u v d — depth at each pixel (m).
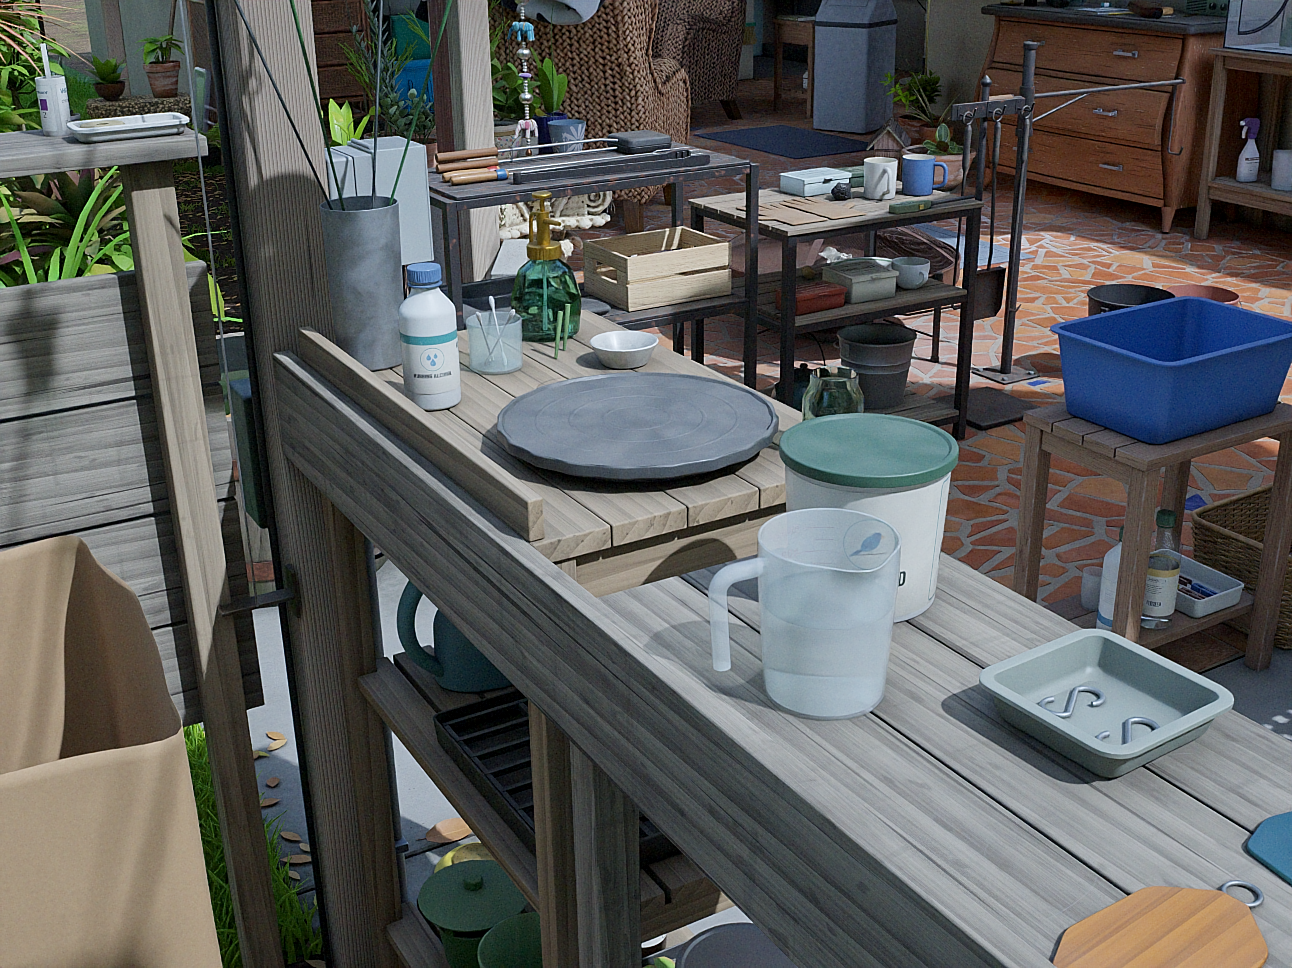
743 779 0.852
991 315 3.939
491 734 1.527
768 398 1.416
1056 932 0.734
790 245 3.293
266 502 1.682
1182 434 2.348
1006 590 1.091
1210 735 0.901
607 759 1.019
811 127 8.657
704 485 1.214
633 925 1.183
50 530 1.577
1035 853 0.795
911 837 0.810
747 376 3.353
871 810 0.835
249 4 1.453
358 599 1.653
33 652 1.344
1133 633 2.406
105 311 1.532
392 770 1.885
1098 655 0.964
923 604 1.054
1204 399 2.337
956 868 0.784
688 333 4.704
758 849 0.854
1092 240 5.846
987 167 6.780
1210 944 0.716
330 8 8.636
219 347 3.266
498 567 1.124
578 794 1.142
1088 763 0.858
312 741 1.778
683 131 6.428
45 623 1.344
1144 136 5.829
